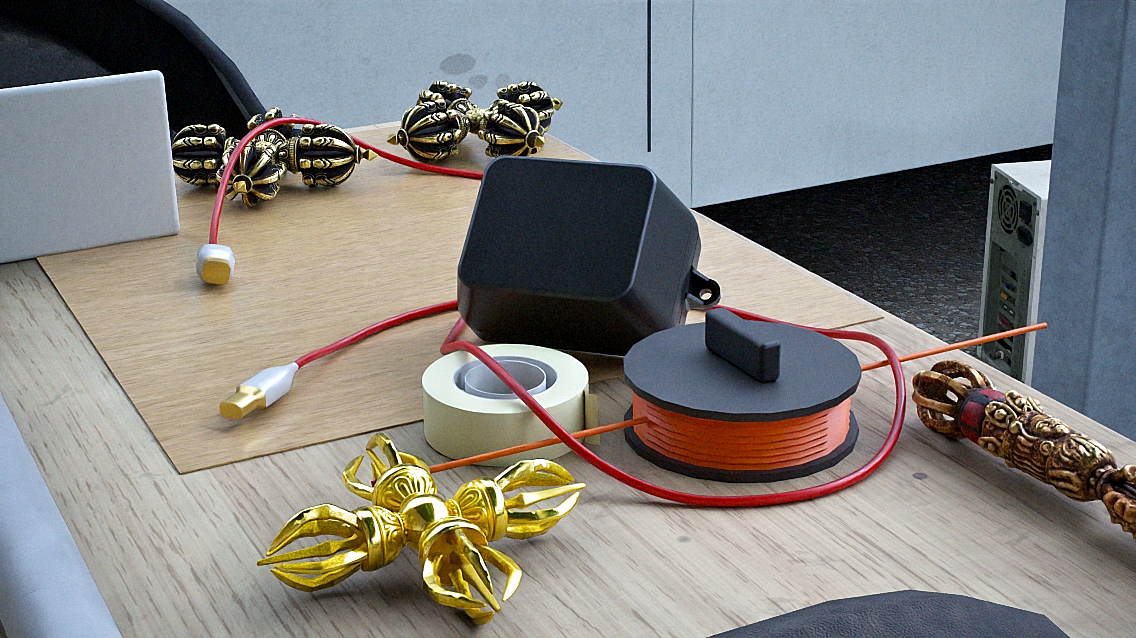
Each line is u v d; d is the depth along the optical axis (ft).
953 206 11.544
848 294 2.260
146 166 2.472
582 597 1.561
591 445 1.853
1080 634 1.489
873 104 8.742
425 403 1.847
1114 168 3.889
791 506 1.716
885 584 1.573
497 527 1.602
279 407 1.953
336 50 7.342
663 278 1.991
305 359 2.020
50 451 1.864
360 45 7.384
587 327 2.009
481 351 1.878
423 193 2.694
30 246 2.434
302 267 2.387
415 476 1.629
